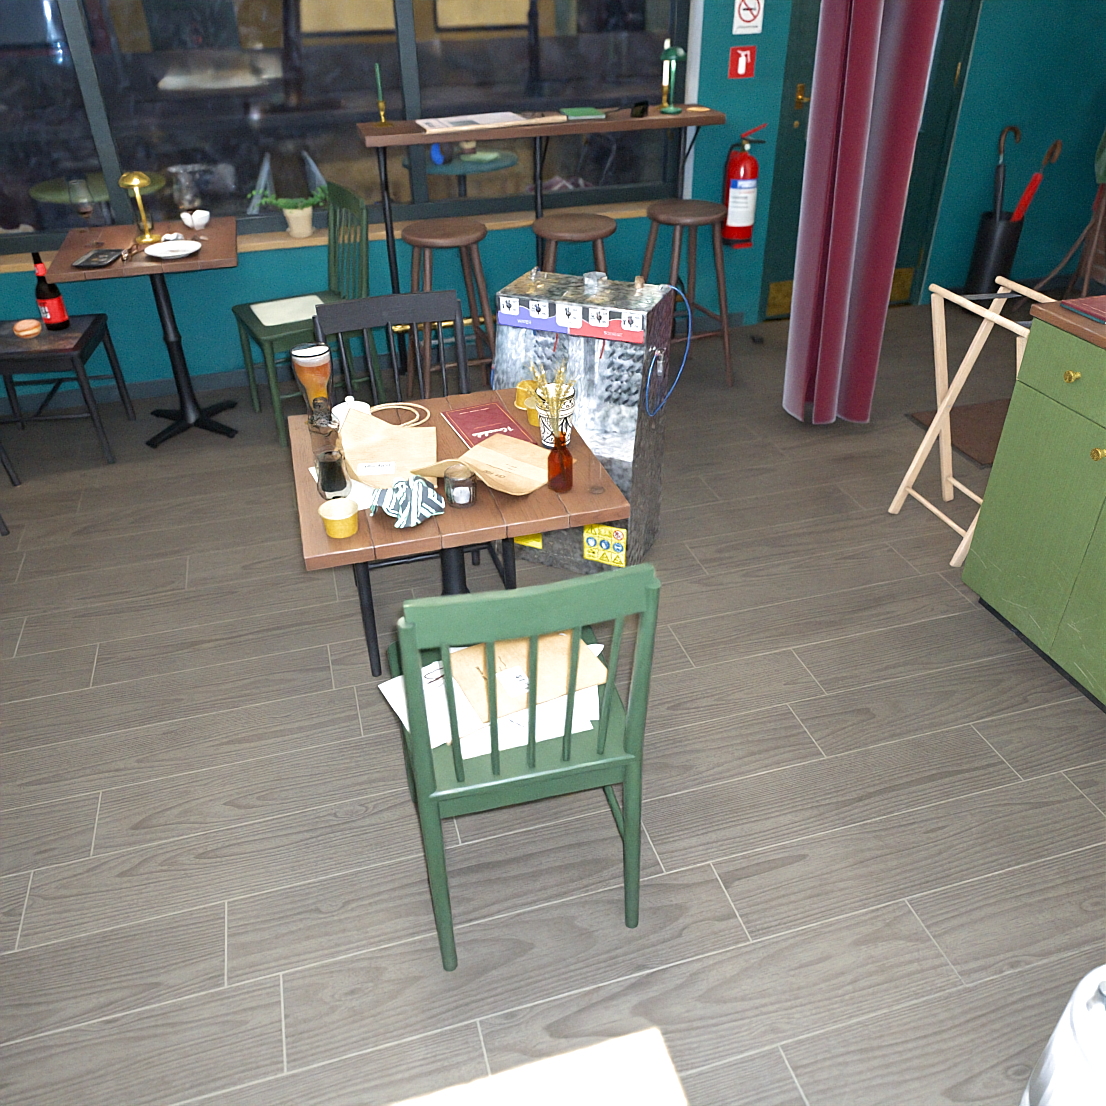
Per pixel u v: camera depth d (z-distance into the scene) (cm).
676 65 411.0
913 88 303.0
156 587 288.4
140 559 301.7
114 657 260.3
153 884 197.2
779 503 325.7
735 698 242.7
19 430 383.1
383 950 183.5
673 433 372.9
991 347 445.2
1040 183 478.9
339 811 213.0
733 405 394.3
